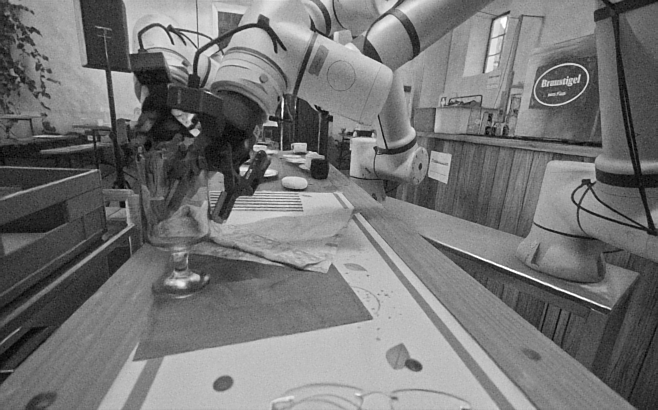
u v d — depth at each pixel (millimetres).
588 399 257
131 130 454
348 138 6425
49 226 515
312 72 452
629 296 837
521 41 4493
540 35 4172
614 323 868
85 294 639
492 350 307
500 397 253
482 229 1125
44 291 358
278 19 441
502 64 4864
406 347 303
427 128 2630
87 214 481
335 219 670
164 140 466
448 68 6373
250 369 264
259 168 393
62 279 387
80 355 268
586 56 1279
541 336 333
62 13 5041
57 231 415
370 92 467
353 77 459
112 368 256
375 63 477
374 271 455
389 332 323
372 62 475
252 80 403
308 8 920
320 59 447
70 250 439
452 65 6229
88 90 5380
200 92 322
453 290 416
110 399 229
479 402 247
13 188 553
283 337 305
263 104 426
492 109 2216
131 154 439
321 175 1133
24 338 947
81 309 328
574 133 1325
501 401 249
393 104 1071
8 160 5165
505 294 1679
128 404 226
